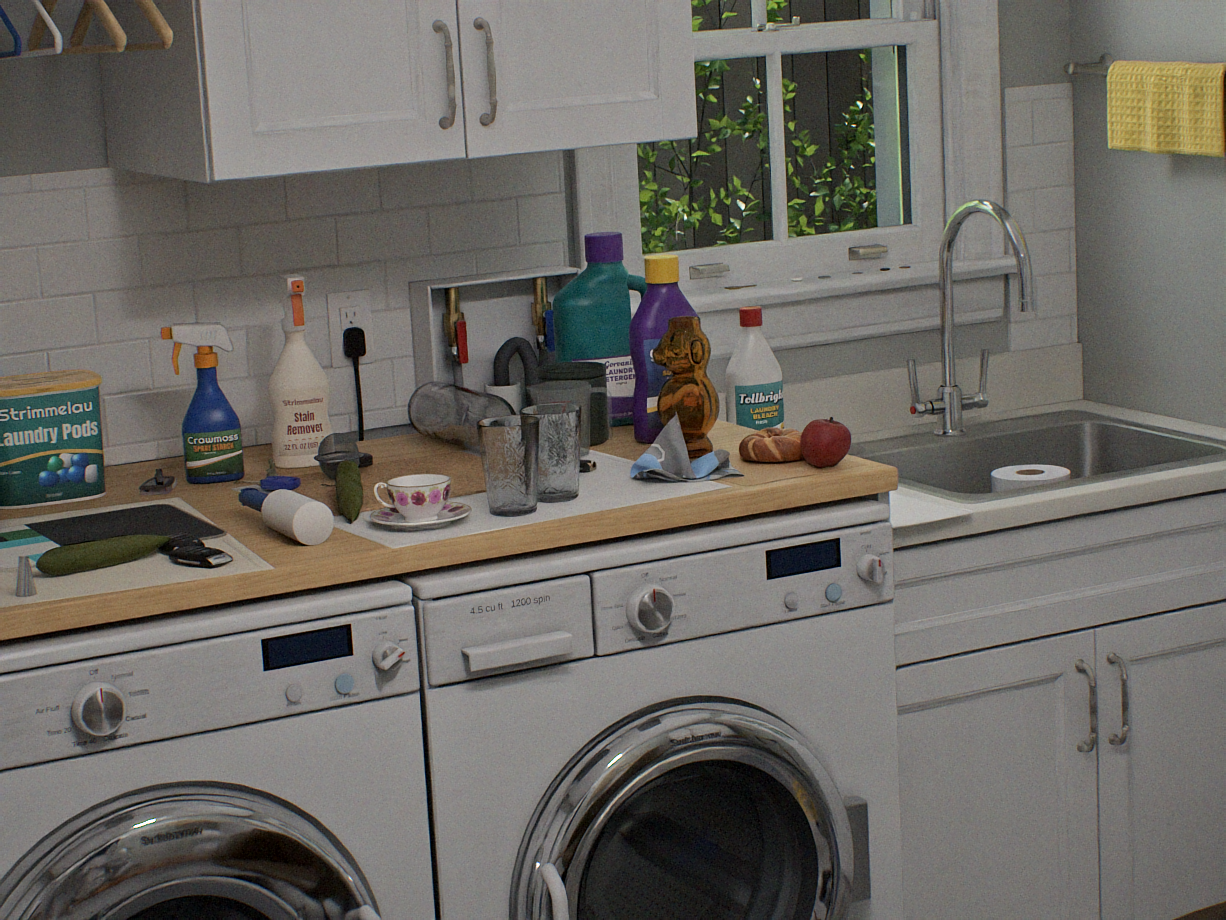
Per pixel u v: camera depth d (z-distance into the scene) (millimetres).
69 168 3735
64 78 3713
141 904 3010
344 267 3943
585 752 3306
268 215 3875
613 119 3608
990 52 4411
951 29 4406
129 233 3781
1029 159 4497
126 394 3815
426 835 3225
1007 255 4498
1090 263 4542
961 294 4460
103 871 2981
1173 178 4313
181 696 3045
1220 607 4023
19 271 3715
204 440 3629
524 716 3265
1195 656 4024
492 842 3270
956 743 3836
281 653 3094
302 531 3210
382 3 3435
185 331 3611
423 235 3995
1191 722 4040
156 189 3790
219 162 3355
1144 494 3899
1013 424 4396
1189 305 4321
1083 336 4588
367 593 3142
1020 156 4487
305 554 3174
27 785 2979
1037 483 4097
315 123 3411
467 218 4025
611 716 3323
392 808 3198
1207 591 4006
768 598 3401
